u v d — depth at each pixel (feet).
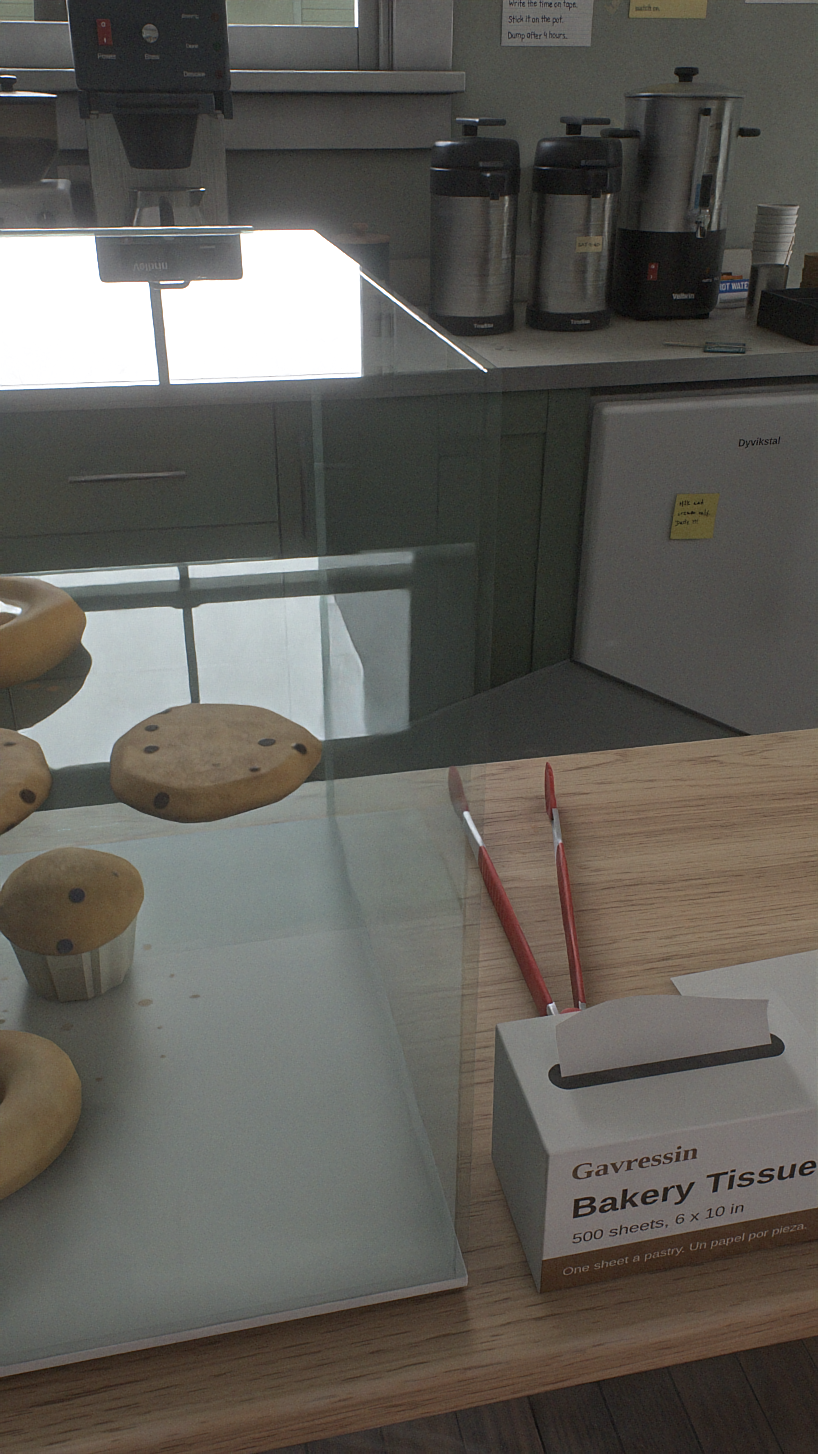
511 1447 4.188
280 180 7.143
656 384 6.488
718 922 2.241
